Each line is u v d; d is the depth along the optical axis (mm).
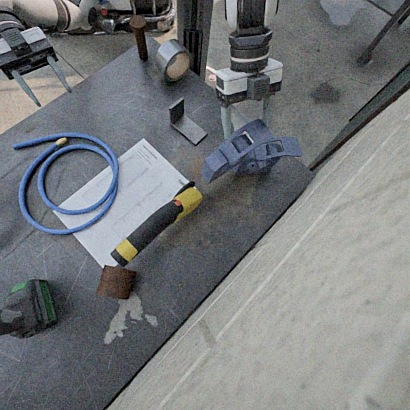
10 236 589
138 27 658
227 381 167
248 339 193
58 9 650
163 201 633
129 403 365
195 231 616
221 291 488
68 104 705
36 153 655
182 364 292
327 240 223
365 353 93
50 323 511
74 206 617
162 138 688
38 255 579
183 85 746
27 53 506
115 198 629
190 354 298
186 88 743
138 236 473
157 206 628
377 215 178
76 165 651
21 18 571
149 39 792
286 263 273
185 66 736
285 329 157
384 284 114
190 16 1118
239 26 378
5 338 527
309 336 130
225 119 472
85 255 585
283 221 550
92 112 701
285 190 662
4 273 564
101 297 560
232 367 177
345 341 106
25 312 477
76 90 720
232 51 405
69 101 708
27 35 509
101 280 516
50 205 602
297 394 105
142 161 663
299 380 110
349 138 791
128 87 733
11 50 500
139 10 1859
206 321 378
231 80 412
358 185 282
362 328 104
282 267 274
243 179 665
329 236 227
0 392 500
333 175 478
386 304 103
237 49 396
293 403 103
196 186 652
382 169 256
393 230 144
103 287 505
